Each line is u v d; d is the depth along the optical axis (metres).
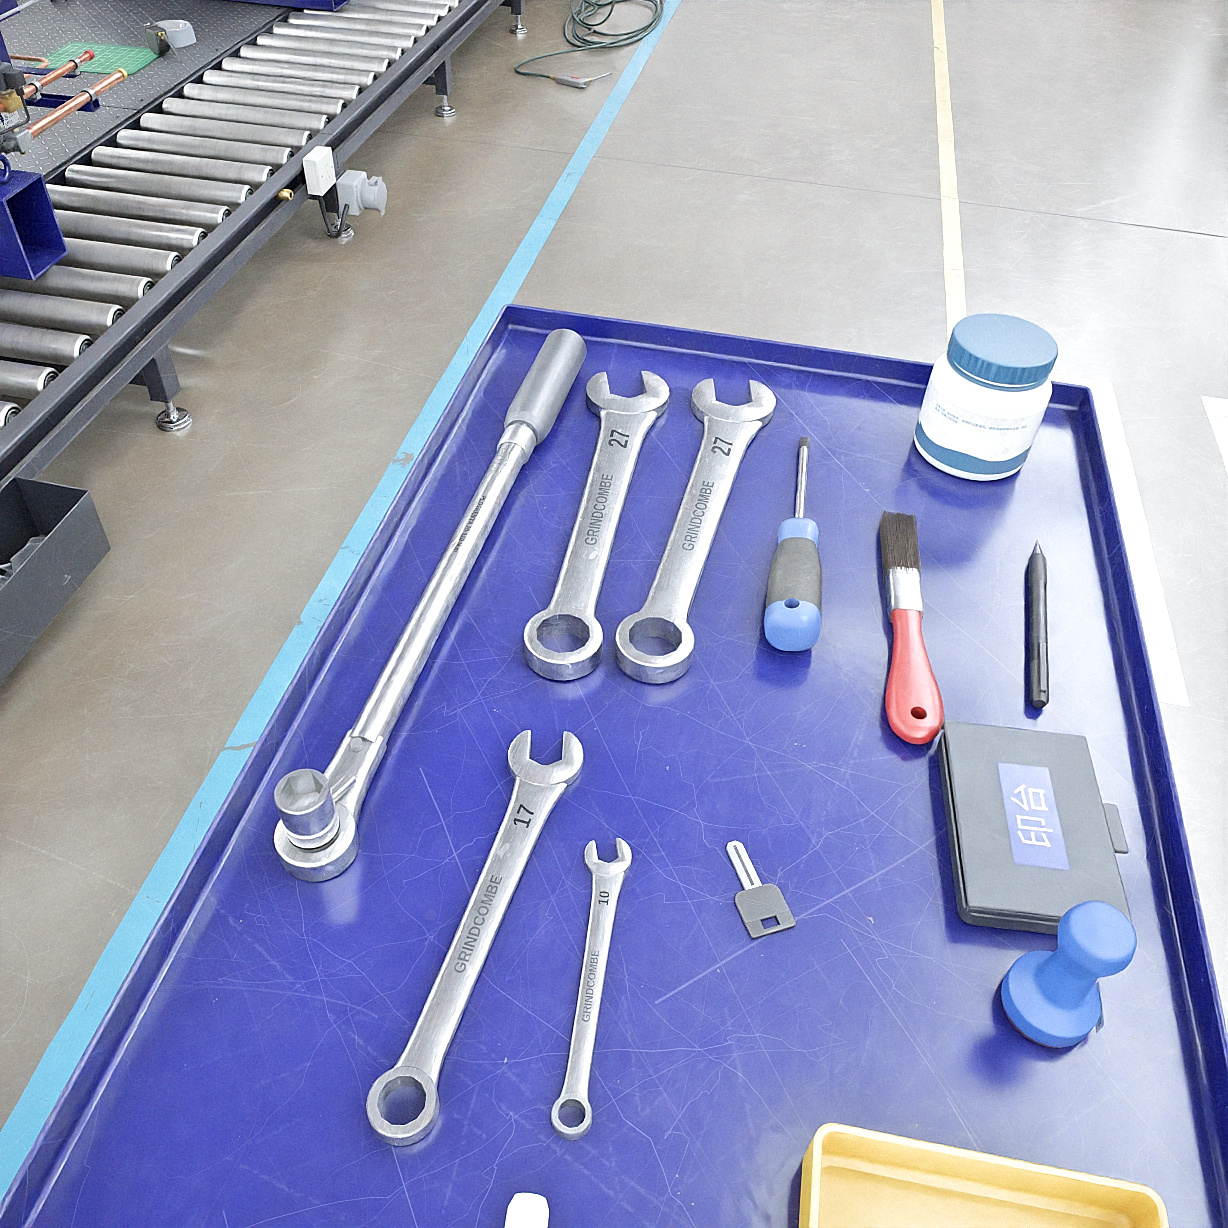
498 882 0.488
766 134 3.389
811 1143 0.397
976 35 4.236
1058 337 2.545
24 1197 0.384
